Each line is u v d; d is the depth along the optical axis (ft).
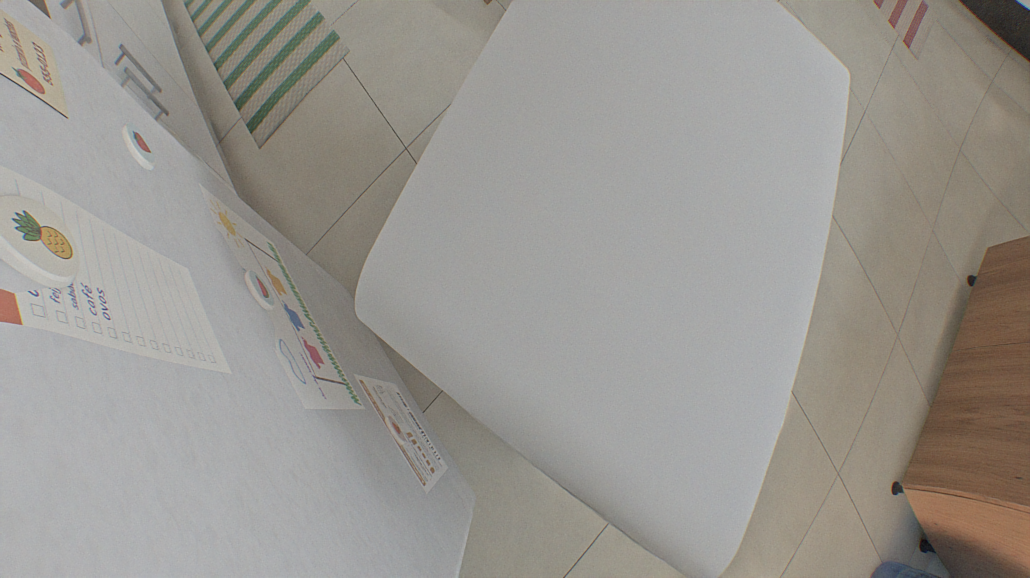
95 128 0.804
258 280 1.540
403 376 3.851
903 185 4.279
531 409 1.001
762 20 1.209
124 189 0.864
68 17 1.650
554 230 1.069
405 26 4.531
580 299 1.038
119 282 0.688
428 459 2.623
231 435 0.849
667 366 1.009
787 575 3.491
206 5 4.682
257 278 1.541
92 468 0.410
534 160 1.102
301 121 4.321
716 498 0.952
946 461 2.868
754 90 1.155
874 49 4.684
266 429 1.020
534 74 1.150
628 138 1.116
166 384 0.706
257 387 1.105
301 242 4.076
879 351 3.885
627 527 1.016
